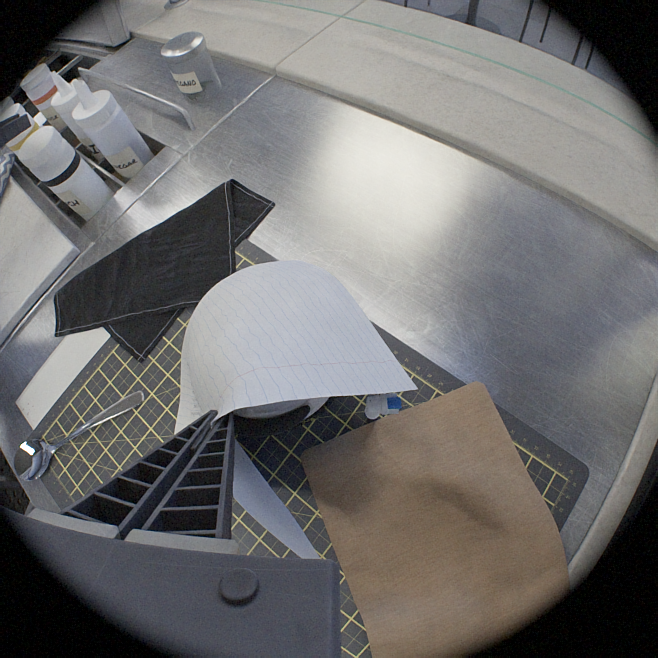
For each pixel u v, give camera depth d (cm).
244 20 58.7
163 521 8.5
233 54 54.0
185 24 61.8
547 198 37.1
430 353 32.1
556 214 36.2
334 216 39.6
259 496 20.3
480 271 34.7
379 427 29.0
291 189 42.0
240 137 47.0
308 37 53.1
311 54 50.8
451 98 43.2
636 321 30.5
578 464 26.3
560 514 25.0
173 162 46.8
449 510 26.0
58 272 41.3
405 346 32.3
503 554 23.9
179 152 47.6
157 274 39.0
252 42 54.7
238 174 44.1
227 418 14.9
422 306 34.0
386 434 28.5
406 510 26.2
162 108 52.7
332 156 43.3
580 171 36.3
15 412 35.0
